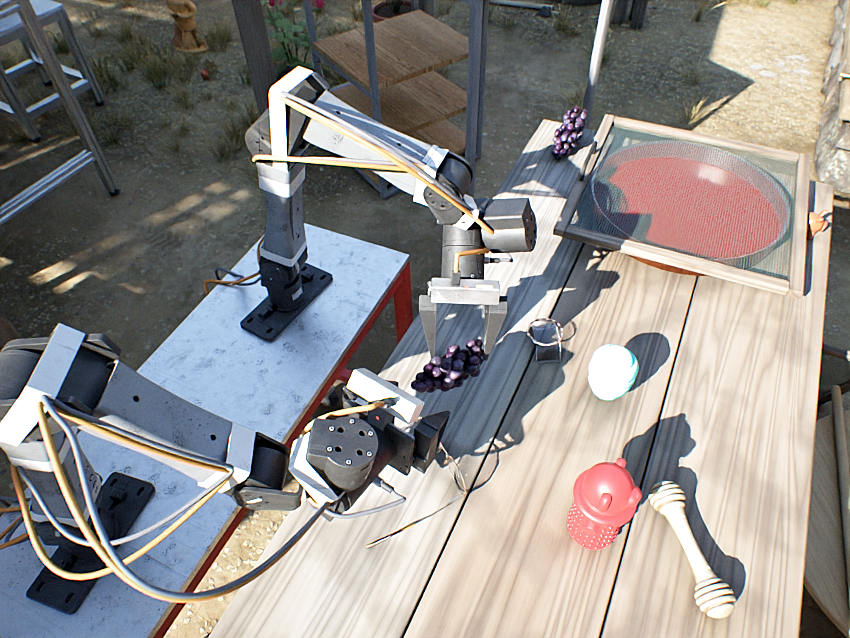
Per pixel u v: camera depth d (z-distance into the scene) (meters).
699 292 1.122
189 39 3.360
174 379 1.058
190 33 3.354
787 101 2.930
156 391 0.620
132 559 0.608
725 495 0.866
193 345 1.107
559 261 1.181
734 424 0.940
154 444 0.579
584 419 0.951
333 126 0.732
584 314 1.092
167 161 2.712
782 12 3.567
